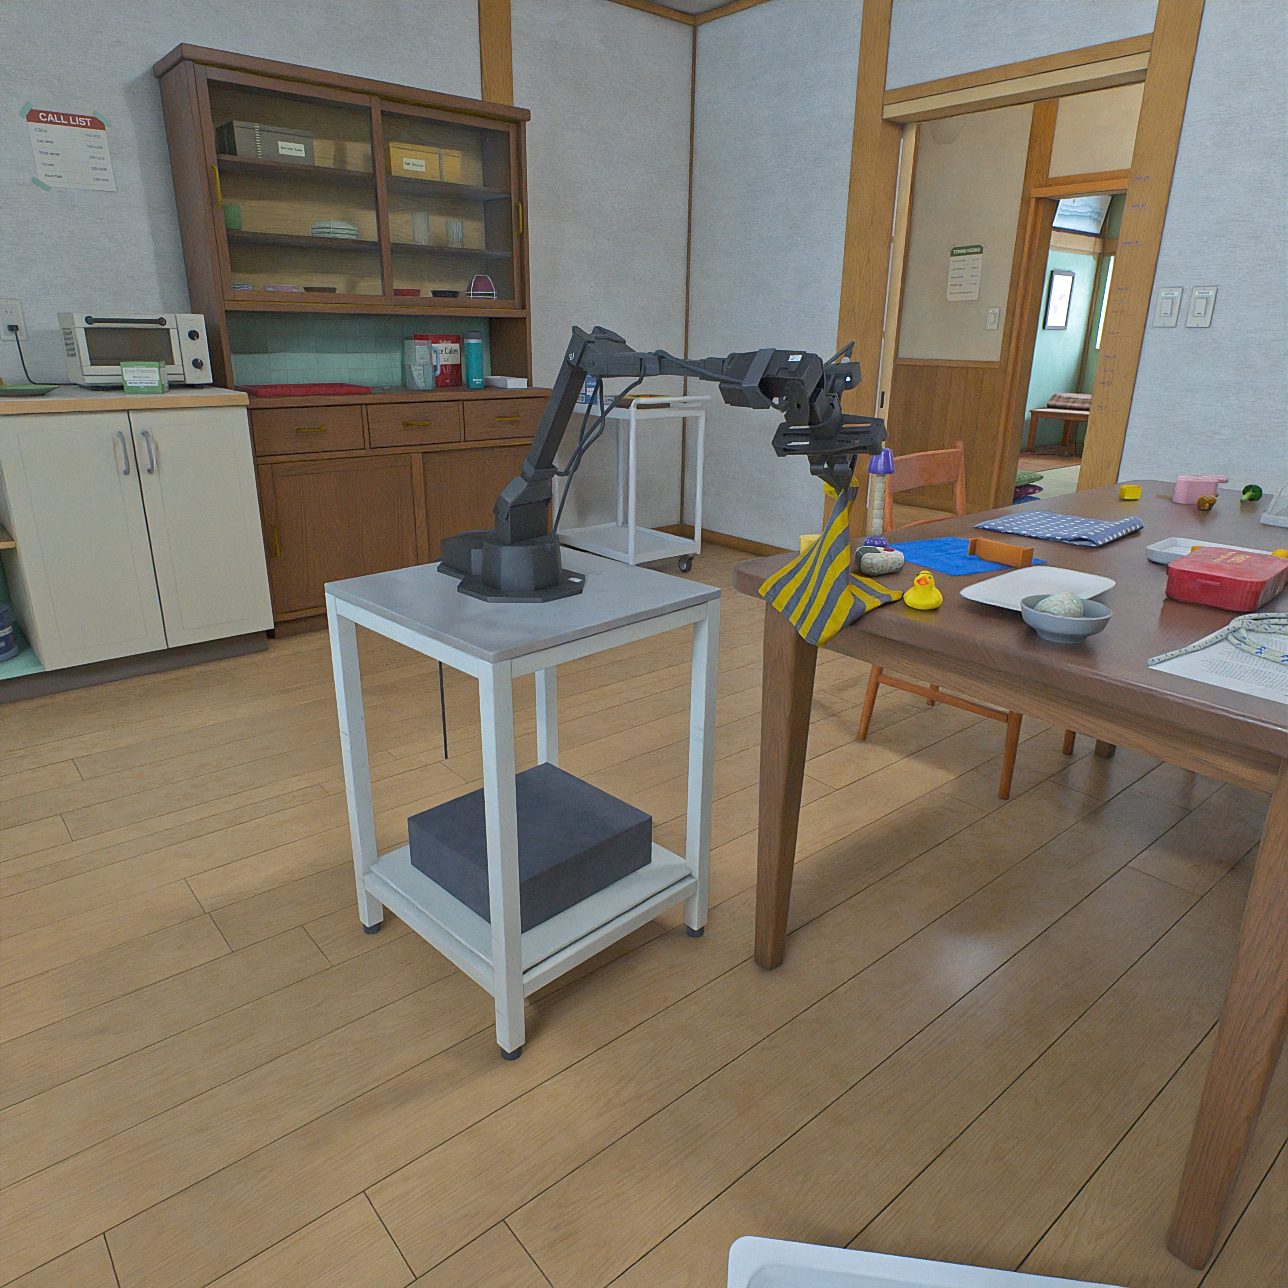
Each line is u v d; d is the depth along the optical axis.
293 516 3.244
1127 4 2.943
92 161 2.963
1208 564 1.249
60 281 2.992
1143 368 3.124
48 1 2.793
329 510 3.324
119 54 2.939
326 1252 1.130
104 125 2.960
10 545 2.606
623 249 4.388
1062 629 1.064
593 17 3.977
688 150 4.486
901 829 2.115
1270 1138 1.311
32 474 2.575
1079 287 9.171
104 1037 1.465
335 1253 1.129
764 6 4.004
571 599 1.442
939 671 1.250
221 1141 1.281
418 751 2.469
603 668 3.094
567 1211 1.187
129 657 2.932
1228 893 1.889
